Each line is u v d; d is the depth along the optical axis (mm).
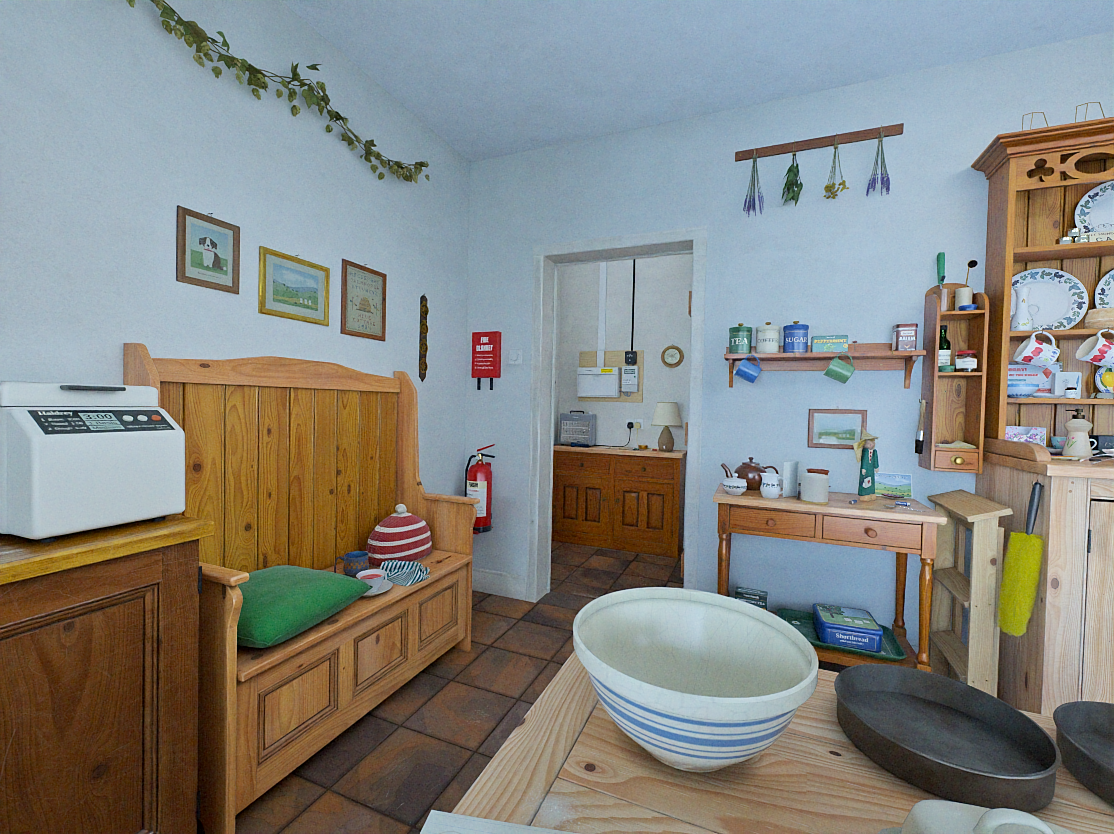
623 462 3813
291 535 1841
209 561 1566
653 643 671
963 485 2018
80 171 1268
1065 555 1468
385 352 2321
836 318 2190
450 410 2827
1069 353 1862
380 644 1728
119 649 993
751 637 627
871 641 1889
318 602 1444
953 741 565
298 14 1836
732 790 491
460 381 2913
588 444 3946
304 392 1876
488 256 2894
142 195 1396
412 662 1878
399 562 1966
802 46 1941
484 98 2319
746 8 1762
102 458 988
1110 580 1430
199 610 1240
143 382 1325
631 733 496
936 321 1914
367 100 2170
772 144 2287
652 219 2511
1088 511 1447
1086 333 1728
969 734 578
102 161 1310
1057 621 1477
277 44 1766
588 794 481
